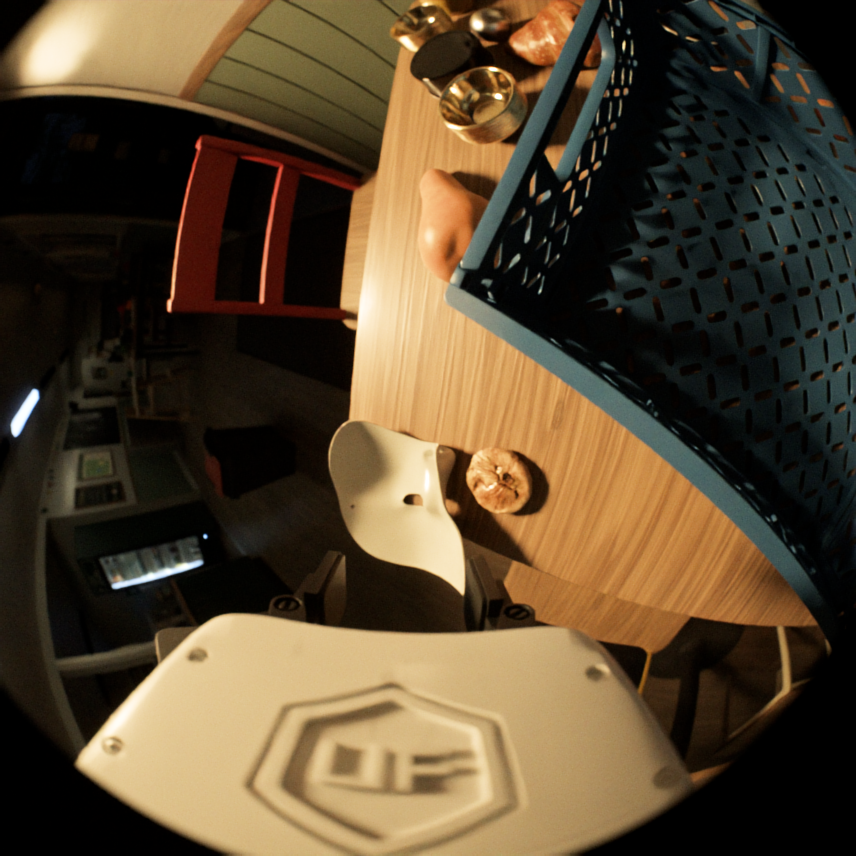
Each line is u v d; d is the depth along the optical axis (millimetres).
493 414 249
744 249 111
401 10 302
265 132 752
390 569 1391
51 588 1259
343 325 1466
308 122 718
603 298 184
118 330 6983
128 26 158
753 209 99
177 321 3758
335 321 1502
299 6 276
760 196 91
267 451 1641
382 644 54
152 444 3491
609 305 181
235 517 2728
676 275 149
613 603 401
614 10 63
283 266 660
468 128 190
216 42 320
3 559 601
